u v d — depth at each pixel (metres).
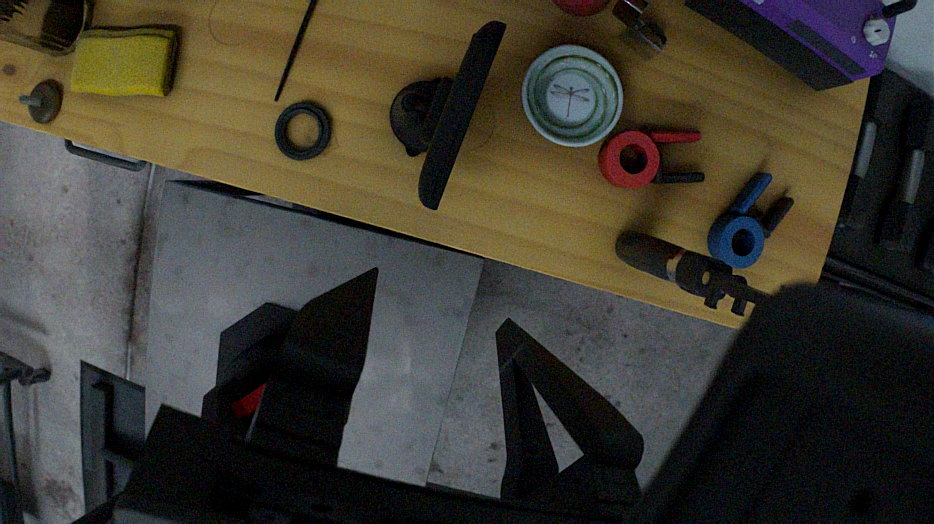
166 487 0.069
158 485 0.069
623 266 0.456
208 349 0.617
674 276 0.316
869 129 0.546
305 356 0.099
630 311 1.391
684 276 0.302
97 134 0.431
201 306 0.607
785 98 0.429
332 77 0.427
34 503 1.528
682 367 1.421
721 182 0.443
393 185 0.443
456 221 0.449
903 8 0.292
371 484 0.092
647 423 1.450
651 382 1.428
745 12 0.359
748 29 0.382
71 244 1.352
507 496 0.154
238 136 0.434
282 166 0.440
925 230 0.606
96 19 0.411
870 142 0.548
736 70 0.425
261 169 0.440
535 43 0.423
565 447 1.460
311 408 0.097
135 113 0.429
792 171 0.441
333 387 0.101
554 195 0.445
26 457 1.490
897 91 0.577
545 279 1.375
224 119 0.432
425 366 0.620
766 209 0.447
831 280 1.252
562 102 0.423
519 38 0.422
